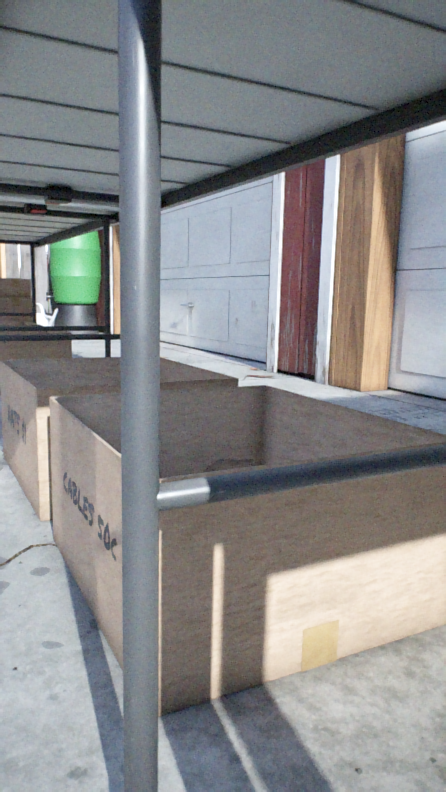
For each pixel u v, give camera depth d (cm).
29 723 55.0
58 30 68.6
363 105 92.7
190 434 103.8
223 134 109.1
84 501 74.0
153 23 32.3
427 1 60.1
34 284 346.8
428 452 48.8
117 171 146.9
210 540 55.4
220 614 57.4
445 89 84.1
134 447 36.2
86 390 103.3
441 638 70.4
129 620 38.3
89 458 70.5
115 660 64.8
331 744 53.3
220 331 404.4
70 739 53.2
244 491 40.6
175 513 53.2
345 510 62.6
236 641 58.8
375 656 66.6
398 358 258.3
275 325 310.7
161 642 54.8
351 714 57.2
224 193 388.4
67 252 552.2
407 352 252.8
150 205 33.9
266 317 351.1
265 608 59.8
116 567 62.6
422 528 68.5
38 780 48.6
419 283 245.1
